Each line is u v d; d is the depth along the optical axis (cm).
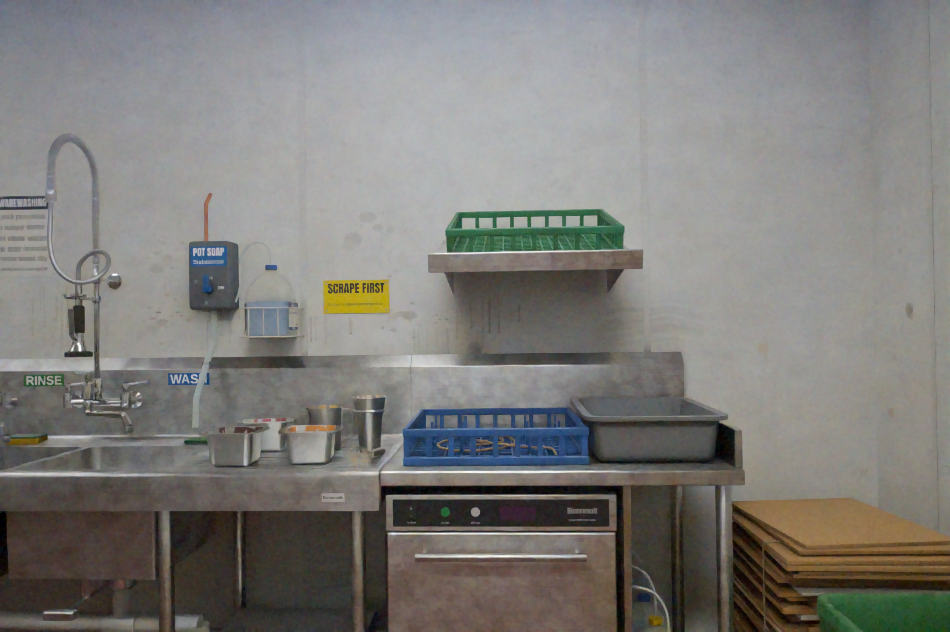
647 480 194.1
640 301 266.9
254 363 269.2
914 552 197.9
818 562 195.5
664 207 266.8
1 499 203.3
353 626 203.3
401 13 272.4
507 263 212.6
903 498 244.7
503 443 222.2
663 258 266.6
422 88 271.8
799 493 263.4
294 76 274.3
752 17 265.6
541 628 199.2
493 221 260.7
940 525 223.8
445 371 264.1
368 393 265.5
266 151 274.7
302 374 266.8
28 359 275.7
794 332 264.0
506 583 199.8
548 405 262.0
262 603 273.4
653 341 266.6
